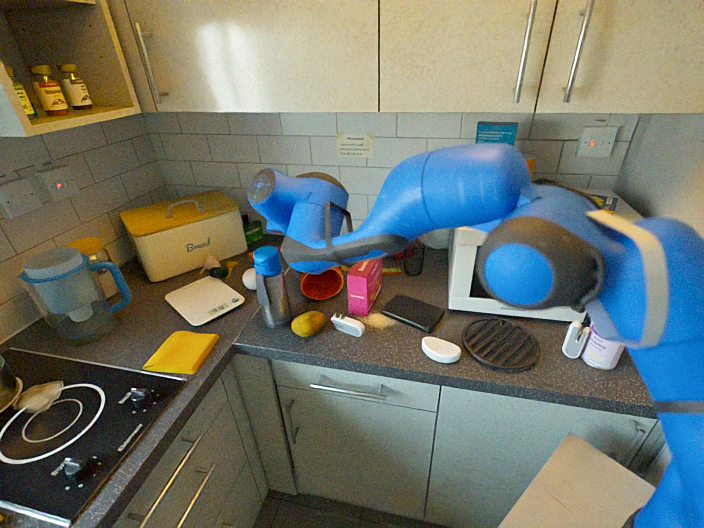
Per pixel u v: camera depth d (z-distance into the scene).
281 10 0.764
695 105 0.689
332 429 1.078
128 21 0.846
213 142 1.312
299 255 0.608
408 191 0.472
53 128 0.736
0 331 0.938
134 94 0.918
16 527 0.567
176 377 0.816
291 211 0.675
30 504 0.590
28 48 0.905
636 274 0.346
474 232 0.856
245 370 0.997
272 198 0.626
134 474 0.634
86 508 0.588
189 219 1.148
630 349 0.390
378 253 0.546
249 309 1.034
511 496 1.047
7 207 0.907
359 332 0.907
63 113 0.808
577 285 0.347
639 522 0.495
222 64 0.848
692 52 0.652
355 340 0.910
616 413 0.802
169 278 1.191
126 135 1.254
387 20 0.731
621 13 0.646
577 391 0.757
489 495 1.069
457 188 0.428
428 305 0.997
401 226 0.499
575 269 0.341
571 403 0.764
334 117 1.170
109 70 0.887
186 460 0.767
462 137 1.113
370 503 1.252
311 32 0.773
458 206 0.437
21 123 0.680
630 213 0.902
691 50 0.651
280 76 0.833
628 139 1.018
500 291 0.383
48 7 0.838
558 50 0.694
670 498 0.454
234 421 1.037
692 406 0.344
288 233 0.635
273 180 0.624
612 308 0.380
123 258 1.288
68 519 0.569
